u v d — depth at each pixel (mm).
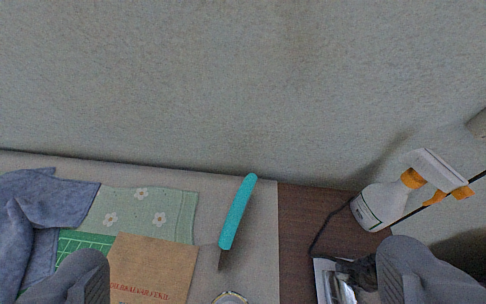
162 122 434
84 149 557
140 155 546
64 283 118
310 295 388
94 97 403
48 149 582
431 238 733
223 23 270
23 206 411
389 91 316
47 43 325
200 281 392
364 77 303
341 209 486
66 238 434
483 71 276
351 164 465
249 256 419
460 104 318
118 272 395
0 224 411
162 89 367
